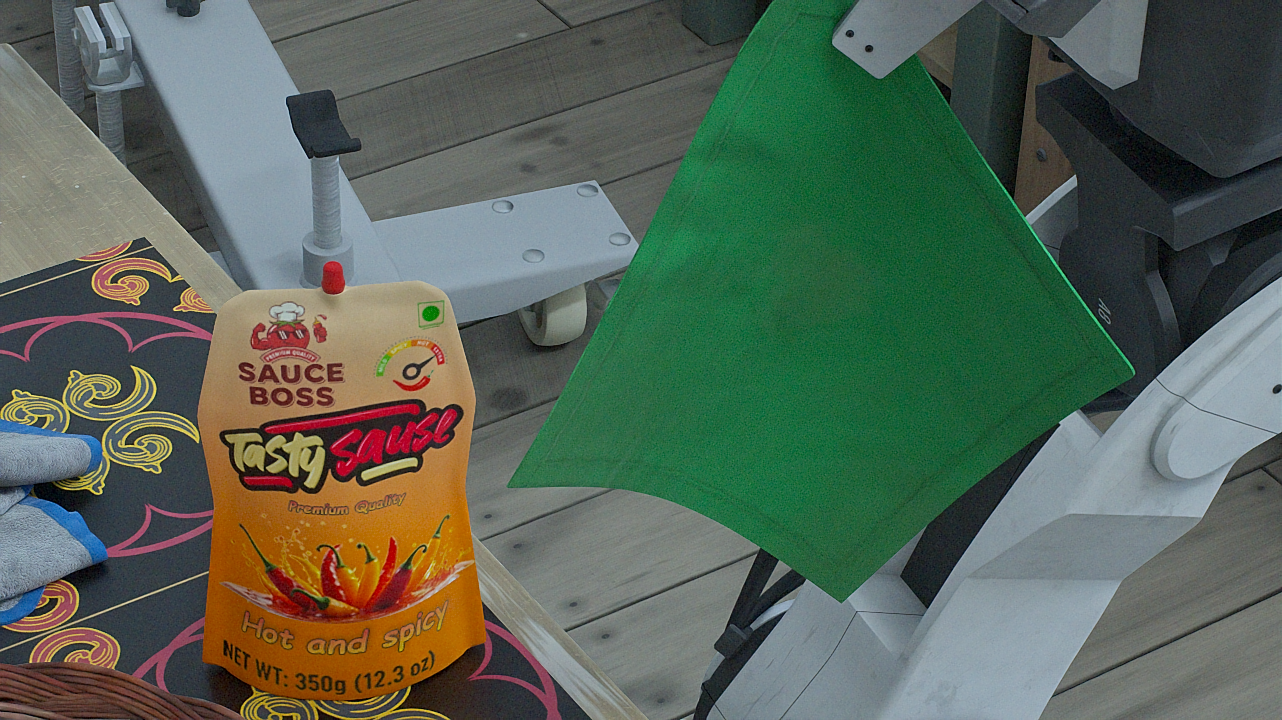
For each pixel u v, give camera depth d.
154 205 1.633
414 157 3.329
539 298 2.927
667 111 3.413
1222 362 1.610
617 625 2.745
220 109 3.019
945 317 1.053
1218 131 1.502
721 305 1.053
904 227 1.036
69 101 3.330
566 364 3.045
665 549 2.829
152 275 1.582
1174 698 2.690
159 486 1.449
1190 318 1.634
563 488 2.895
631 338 1.034
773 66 0.989
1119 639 2.748
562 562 2.811
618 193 3.284
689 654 2.718
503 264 2.912
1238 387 1.614
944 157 1.005
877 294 1.061
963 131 0.992
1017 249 1.007
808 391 1.091
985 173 0.997
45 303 1.560
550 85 3.450
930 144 1.005
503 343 3.070
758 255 1.044
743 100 0.994
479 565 1.412
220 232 2.894
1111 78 1.516
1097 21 1.497
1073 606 1.714
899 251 1.045
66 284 1.573
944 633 1.679
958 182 1.008
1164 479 1.642
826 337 1.076
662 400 1.069
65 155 1.668
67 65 3.306
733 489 1.115
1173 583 2.810
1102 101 1.630
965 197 1.010
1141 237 1.611
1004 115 3.130
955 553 1.747
